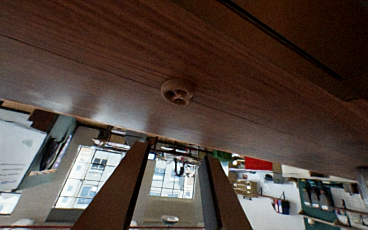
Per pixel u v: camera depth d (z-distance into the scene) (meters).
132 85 0.154
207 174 0.067
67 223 4.391
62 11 0.085
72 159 4.898
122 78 0.144
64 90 0.190
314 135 0.216
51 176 4.374
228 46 0.092
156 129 0.314
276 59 0.095
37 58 0.132
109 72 0.137
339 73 0.097
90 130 5.457
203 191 0.066
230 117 0.197
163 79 0.136
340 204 3.164
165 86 0.136
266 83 0.120
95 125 5.396
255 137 0.267
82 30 0.096
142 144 0.069
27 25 0.099
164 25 0.085
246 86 0.128
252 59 0.099
